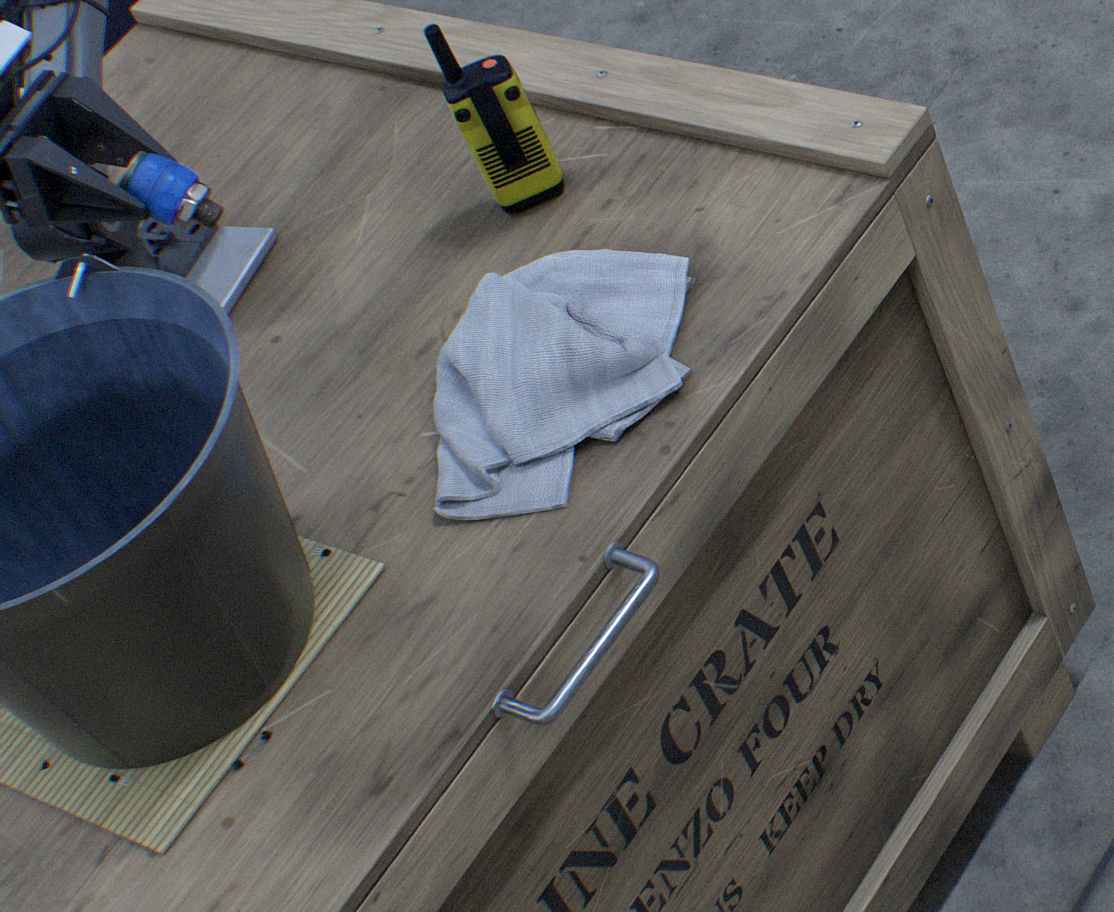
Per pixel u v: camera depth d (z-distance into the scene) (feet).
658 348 6.434
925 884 8.123
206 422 6.163
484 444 6.340
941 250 7.059
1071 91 10.650
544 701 5.981
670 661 6.486
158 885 5.679
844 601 7.137
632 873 6.541
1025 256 10.024
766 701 6.907
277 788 5.798
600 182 7.042
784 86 7.046
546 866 6.222
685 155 7.035
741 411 6.413
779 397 6.543
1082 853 8.067
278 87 7.741
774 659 6.896
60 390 6.134
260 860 5.662
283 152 7.500
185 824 5.776
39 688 5.582
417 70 7.541
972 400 7.381
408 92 7.556
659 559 6.251
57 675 5.539
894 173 6.777
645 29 11.664
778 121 6.946
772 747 6.982
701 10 11.663
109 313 6.022
